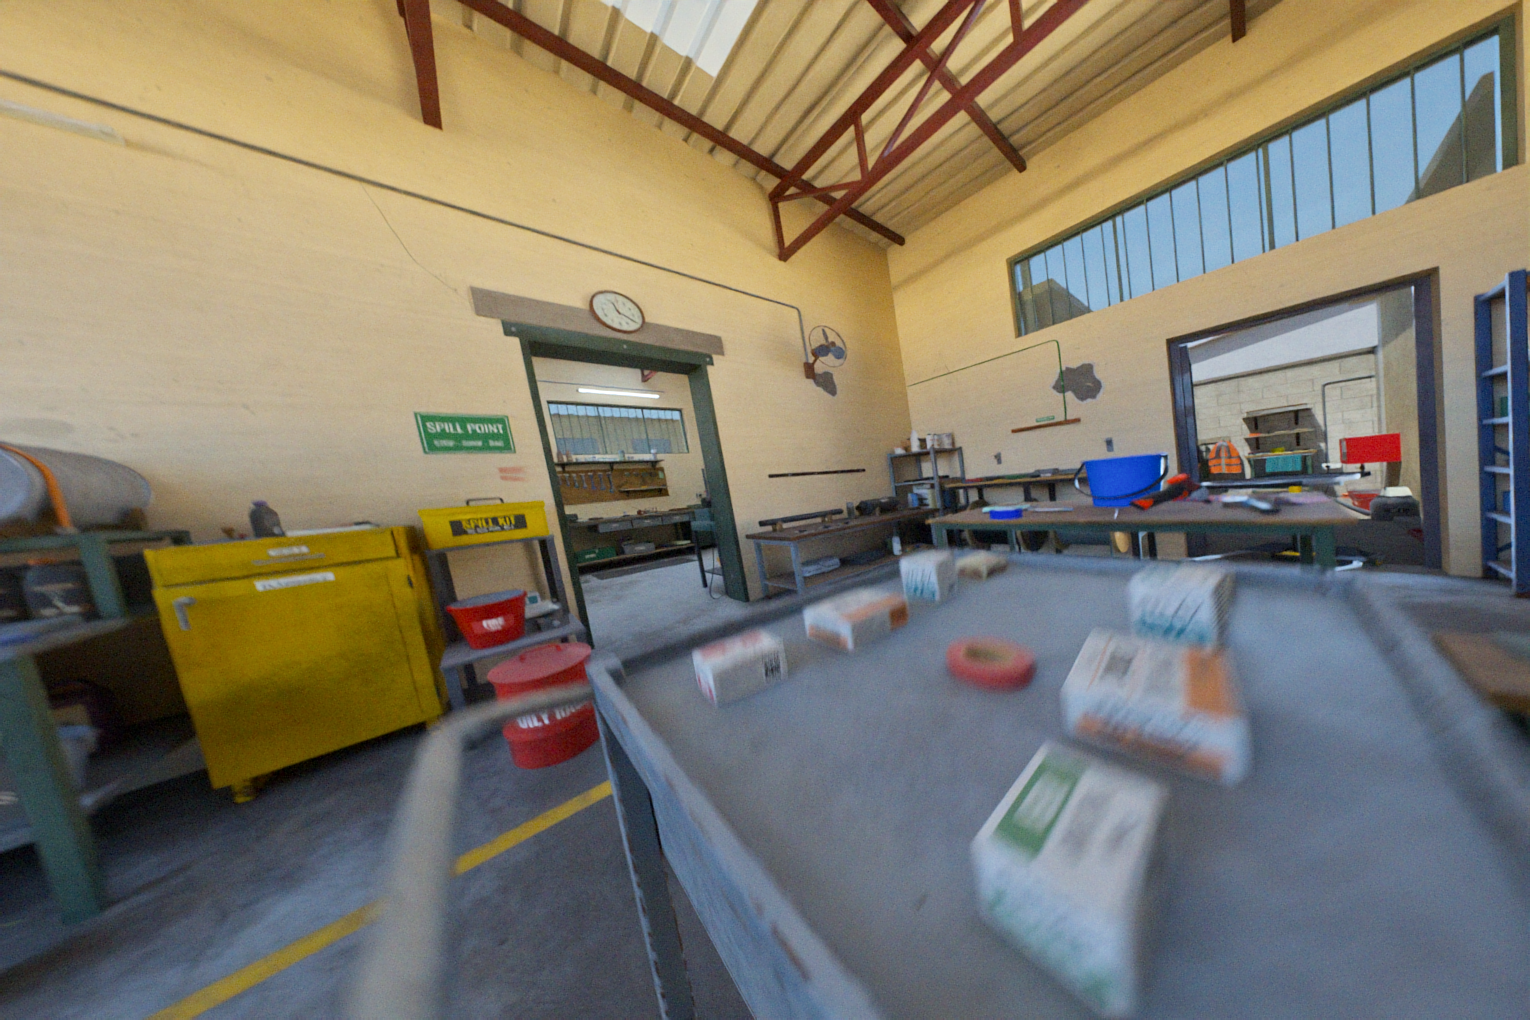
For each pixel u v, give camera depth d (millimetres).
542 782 1117
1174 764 197
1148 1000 113
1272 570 432
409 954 128
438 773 220
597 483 5405
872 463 3776
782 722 267
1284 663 278
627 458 5556
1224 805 172
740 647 331
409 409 1732
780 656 329
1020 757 213
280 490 1494
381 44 1731
